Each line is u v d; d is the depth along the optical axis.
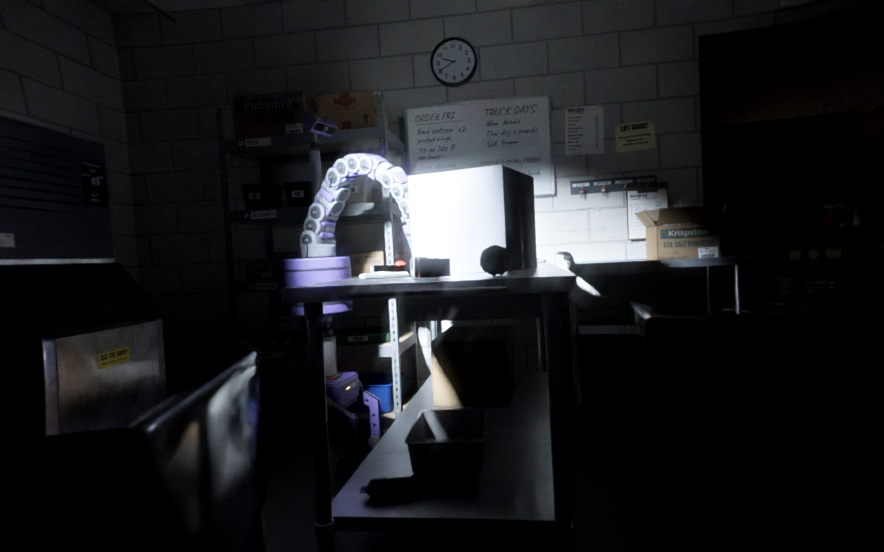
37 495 0.768
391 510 1.471
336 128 2.642
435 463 1.685
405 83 3.150
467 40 3.089
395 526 1.433
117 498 0.782
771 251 5.083
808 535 1.731
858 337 1.588
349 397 2.469
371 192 2.904
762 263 4.668
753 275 4.689
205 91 3.324
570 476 2.202
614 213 3.019
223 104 3.314
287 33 3.237
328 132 2.623
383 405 2.842
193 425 0.956
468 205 1.781
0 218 1.953
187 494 0.908
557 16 3.014
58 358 1.891
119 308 2.179
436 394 2.434
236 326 2.854
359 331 3.112
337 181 2.331
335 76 3.206
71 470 0.775
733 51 2.944
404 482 1.548
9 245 1.971
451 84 3.075
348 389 2.459
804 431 1.630
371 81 3.177
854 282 4.673
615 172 3.009
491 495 1.528
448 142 3.116
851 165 5.014
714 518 1.823
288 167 3.273
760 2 2.869
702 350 1.686
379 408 2.617
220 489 1.068
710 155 2.927
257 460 1.370
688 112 2.941
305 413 2.908
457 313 1.909
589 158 3.024
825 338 1.606
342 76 3.200
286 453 2.644
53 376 1.873
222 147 2.820
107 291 2.197
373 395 2.624
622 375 3.054
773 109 7.148
